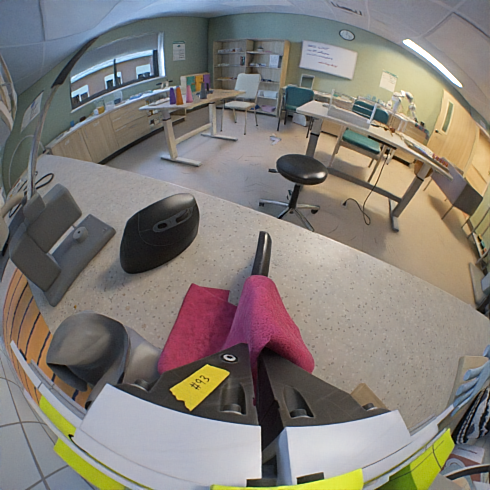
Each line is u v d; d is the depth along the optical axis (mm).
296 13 1469
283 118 3454
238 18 1909
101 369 116
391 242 1490
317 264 223
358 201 1812
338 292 201
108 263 205
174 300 186
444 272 1312
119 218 253
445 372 126
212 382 53
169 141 1857
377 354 157
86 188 304
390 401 123
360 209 1697
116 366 107
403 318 181
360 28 1225
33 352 104
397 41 850
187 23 1732
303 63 2549
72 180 330
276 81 3080
